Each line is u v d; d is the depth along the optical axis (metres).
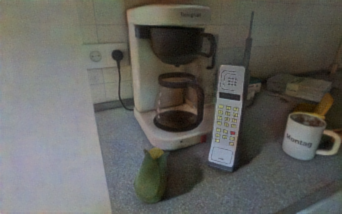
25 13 0.569
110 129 0.615
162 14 0.393
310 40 1.139
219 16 0.832
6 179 0.702
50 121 0.696
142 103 0.618
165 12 0.392
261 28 0.952
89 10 0.626
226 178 0.428
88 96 0.723
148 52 0.570
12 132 0.658
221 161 0.439
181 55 0.454
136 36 0.519
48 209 0.810
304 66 1.199
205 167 0.460
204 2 0.782
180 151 0.515
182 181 0.419
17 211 0.759
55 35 0.616
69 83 0.680
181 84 0.491
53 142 0.726
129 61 0.736
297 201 0.377
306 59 1.184
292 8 0.993
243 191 0.395
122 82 0.753
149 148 0.526
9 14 0.556
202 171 0.447
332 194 0.461
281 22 0.994
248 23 0.909
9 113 0.636
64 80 0.671
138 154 0.502
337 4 1.128
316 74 1.257
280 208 0.360
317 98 0.837
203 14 0.423
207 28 0.828
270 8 0.934
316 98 0.842
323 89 0.819
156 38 0.456
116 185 0.406
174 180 0.421
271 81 0.956
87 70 0.684
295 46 1.102
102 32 0.663
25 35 0.585
